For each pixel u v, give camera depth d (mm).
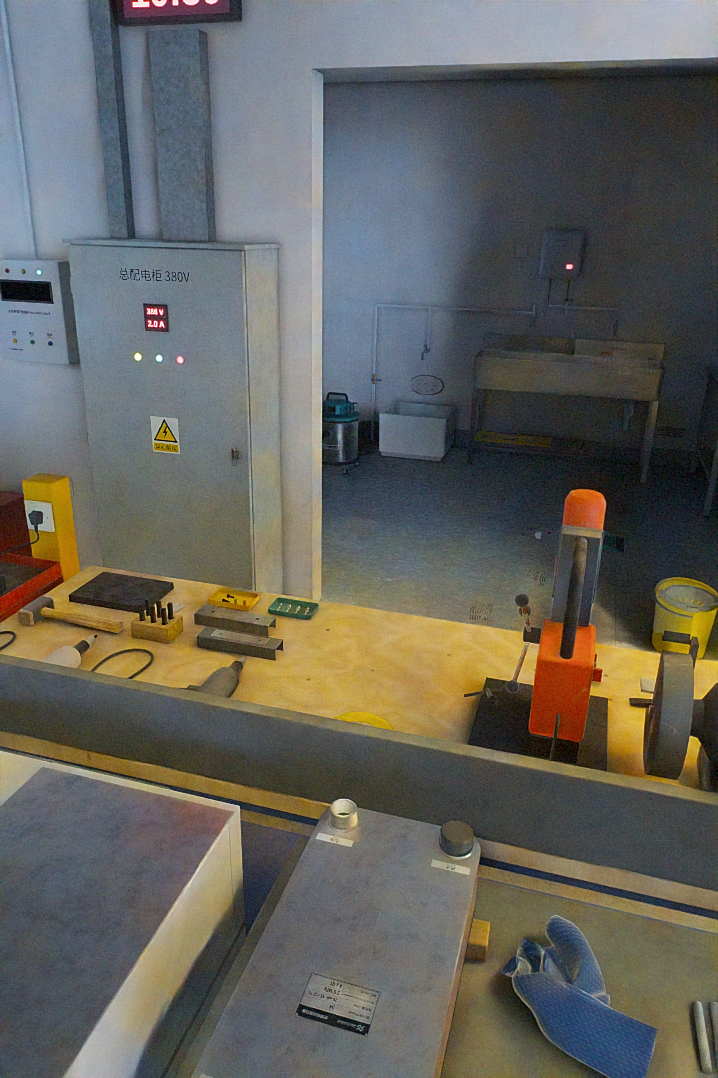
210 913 1163
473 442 6290
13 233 3338
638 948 1174
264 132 2901
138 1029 985
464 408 6701
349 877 1097
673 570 4472
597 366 5801
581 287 6104
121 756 1479
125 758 1480
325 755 1339
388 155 6165
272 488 3297
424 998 928
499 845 1301
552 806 1244
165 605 2067
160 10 2816
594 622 3859
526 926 1206
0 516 3618
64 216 3245
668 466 6391
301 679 1748
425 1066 853
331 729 1316
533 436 6396
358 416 5939
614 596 4137
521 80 5729
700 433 6098
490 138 5920
